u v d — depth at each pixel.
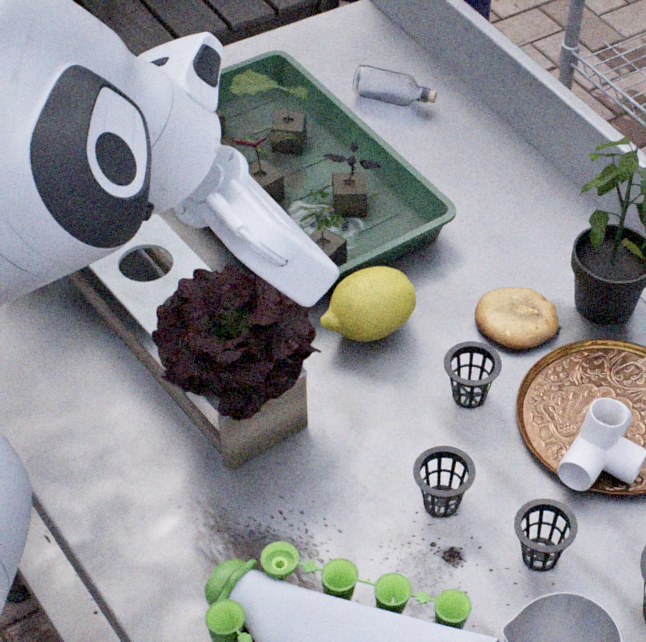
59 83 0.757
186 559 1.181
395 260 1.465
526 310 1.413
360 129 1.545
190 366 1.158
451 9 1.643
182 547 1.188
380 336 1.350
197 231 1.459
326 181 1.535
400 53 1.721
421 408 1.328
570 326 1.428
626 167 1.290
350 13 1.767
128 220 0.765
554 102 1.551
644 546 1.248
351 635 1.095
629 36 3.276
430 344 1.387
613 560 1.233
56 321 1.348
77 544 1.178
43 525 1.877
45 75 0.757
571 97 1.539
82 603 1.802
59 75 0.762
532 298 1.429
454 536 1.230
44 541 1.860
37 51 0.758
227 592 1.108
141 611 1.141
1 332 1.330
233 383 1.160
